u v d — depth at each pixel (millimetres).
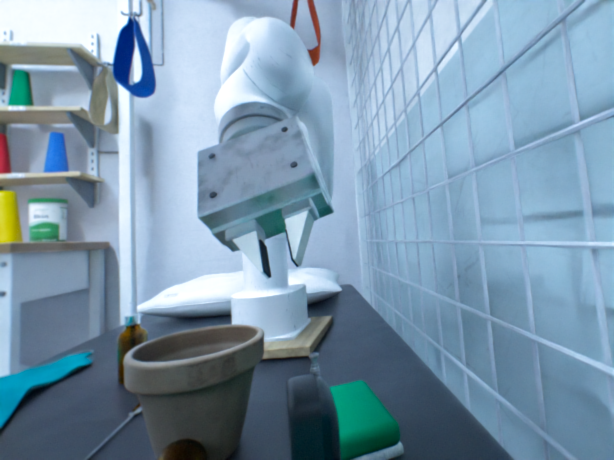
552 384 452
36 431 380
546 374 462
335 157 1684
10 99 1316
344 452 271
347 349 567
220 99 379
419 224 956
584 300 390
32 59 1396
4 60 1388
